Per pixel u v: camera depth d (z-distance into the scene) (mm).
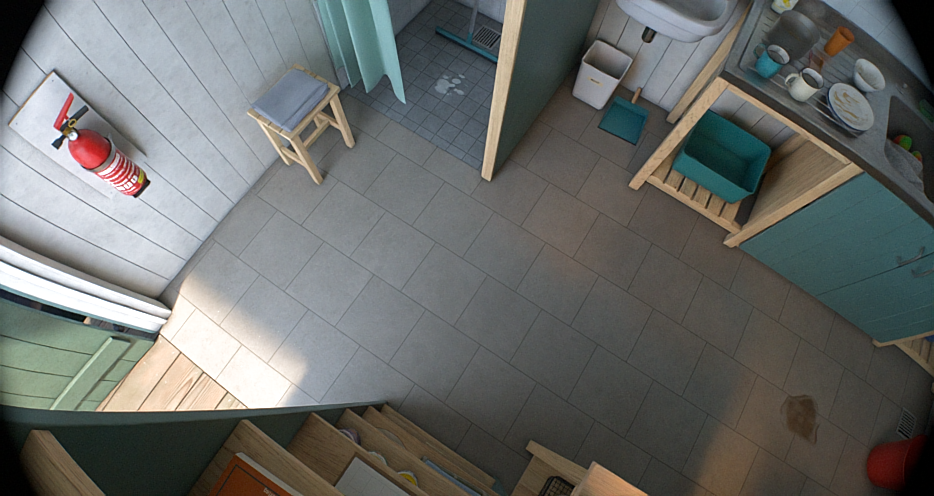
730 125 2004
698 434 1840
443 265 2038
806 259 1831
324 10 1827
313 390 1837
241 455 500
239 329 1903
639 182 2140
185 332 1886
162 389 1801
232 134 1811
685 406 1878
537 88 1944
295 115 1722
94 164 1183
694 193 2220
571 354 1932
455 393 1859
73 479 215
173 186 1674
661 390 1897
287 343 1894
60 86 1043
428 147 2237
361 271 2012
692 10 1679
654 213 2172
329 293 1973
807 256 1813
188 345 1868
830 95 1323
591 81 2203
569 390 1882
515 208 2148
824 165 1630
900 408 1893
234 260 2003
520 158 2239
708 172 1930
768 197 2021
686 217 2173
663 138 2319
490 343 1933
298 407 761
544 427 1830
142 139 1422
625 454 1805
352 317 1943
